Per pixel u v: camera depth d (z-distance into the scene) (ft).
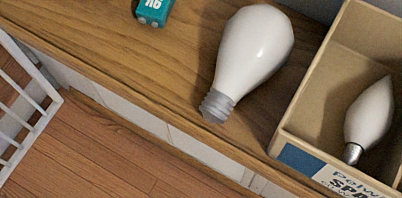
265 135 1.158
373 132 1.034
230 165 3.389
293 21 1.287
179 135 3.443
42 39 1.250
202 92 1.207
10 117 4.179
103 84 1.243
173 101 1.198
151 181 4.232
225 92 1.102
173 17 1.299
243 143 1.151
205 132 1.136
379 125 1.041
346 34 1.188
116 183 4.230
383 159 1.102
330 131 1.149
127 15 1.304
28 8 1.319
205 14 1.301
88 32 1.284
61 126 4.457
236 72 1.087
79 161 4.317
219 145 1.129
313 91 1.192
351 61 1.225
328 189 1.096
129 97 1.212
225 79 1.101
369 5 1.051
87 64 1.218
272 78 1.220
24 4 1.325
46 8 1.318
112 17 1.302
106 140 4.394
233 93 1.103
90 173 4.271
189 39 1.270
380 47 1.158
